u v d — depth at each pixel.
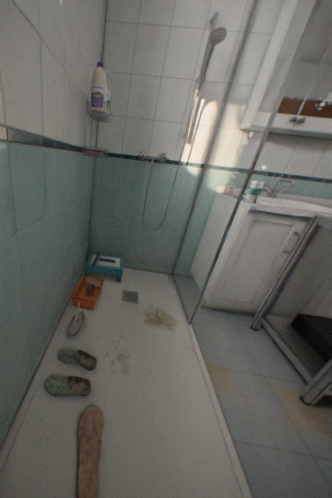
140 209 1.640
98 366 0.968
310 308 1.308
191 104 1.307
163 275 1.834
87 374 0.927
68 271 1.240
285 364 1.100
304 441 0.783
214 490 0.635
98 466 0.655
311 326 1.069
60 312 1.198
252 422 0.823
